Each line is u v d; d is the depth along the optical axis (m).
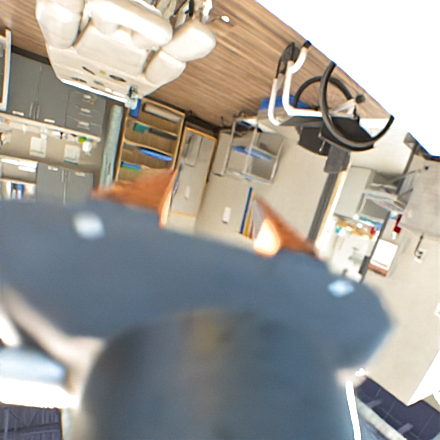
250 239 4.210
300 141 2.133
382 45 0.453
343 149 1.838
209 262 0.072
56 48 1.211
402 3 0.334
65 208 0.062
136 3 0.787
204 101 3.603
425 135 0.786
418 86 0.548
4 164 3.428
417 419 6.937
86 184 4.063
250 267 0.079
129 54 1.155
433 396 6.632
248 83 2.618
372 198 2.076
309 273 0.091
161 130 4.272
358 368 0.073
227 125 4.649
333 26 0.442
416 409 6.957
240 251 0.083
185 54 1.069
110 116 3.723
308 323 0.072
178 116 4.326
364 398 8.131
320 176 3.154
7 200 0.057
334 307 0.083
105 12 0.752
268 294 0.073
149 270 0.060
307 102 2.687
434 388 2.816
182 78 2.901
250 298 0.069
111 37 0.958
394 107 0.687
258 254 0.086
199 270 0.068
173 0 1.348
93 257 0.055
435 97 0.564
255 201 0.156
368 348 0.078
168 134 4.380
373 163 4.136
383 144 3.170
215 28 1.723
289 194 3.561
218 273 0.070
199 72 2.623
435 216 1.744
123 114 4.108
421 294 2.345
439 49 0.406
